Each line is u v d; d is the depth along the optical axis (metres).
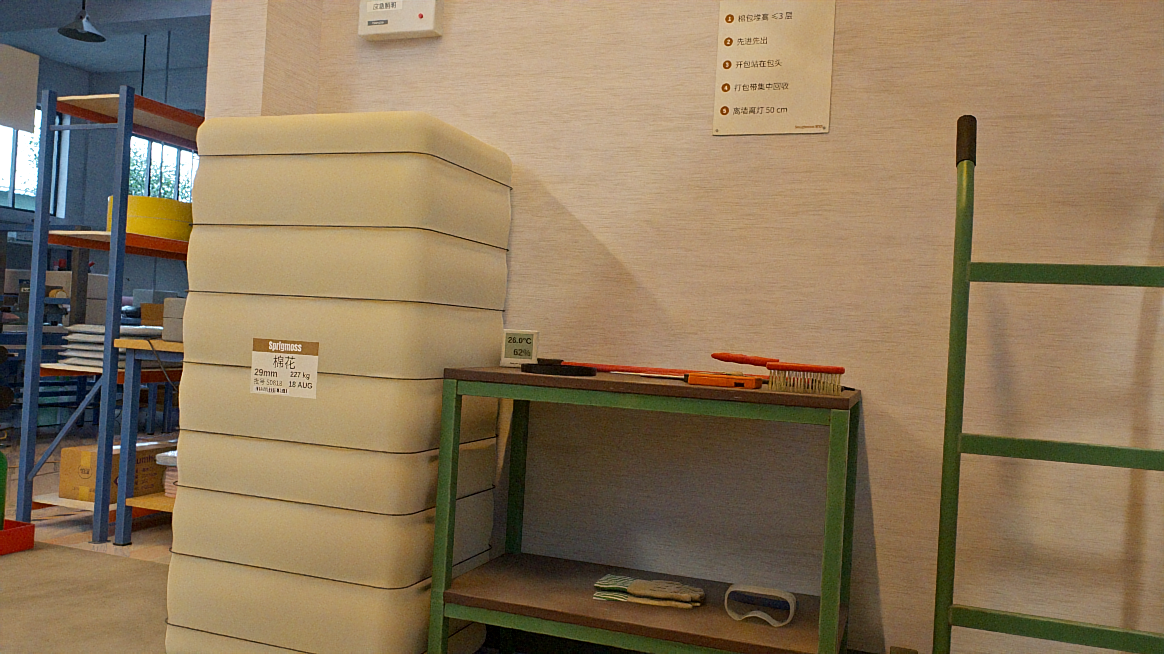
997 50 2.166
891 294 2.232
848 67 2.282
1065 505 2.090
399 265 2.079
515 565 2.394
